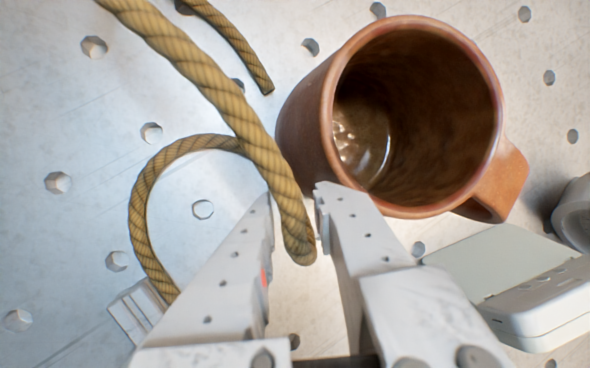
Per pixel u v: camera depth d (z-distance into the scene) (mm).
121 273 181
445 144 159
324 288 212
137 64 177
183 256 189
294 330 209
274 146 89
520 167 138
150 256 178
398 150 202
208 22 185
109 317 181
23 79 165
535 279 187
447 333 50
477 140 139
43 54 166
